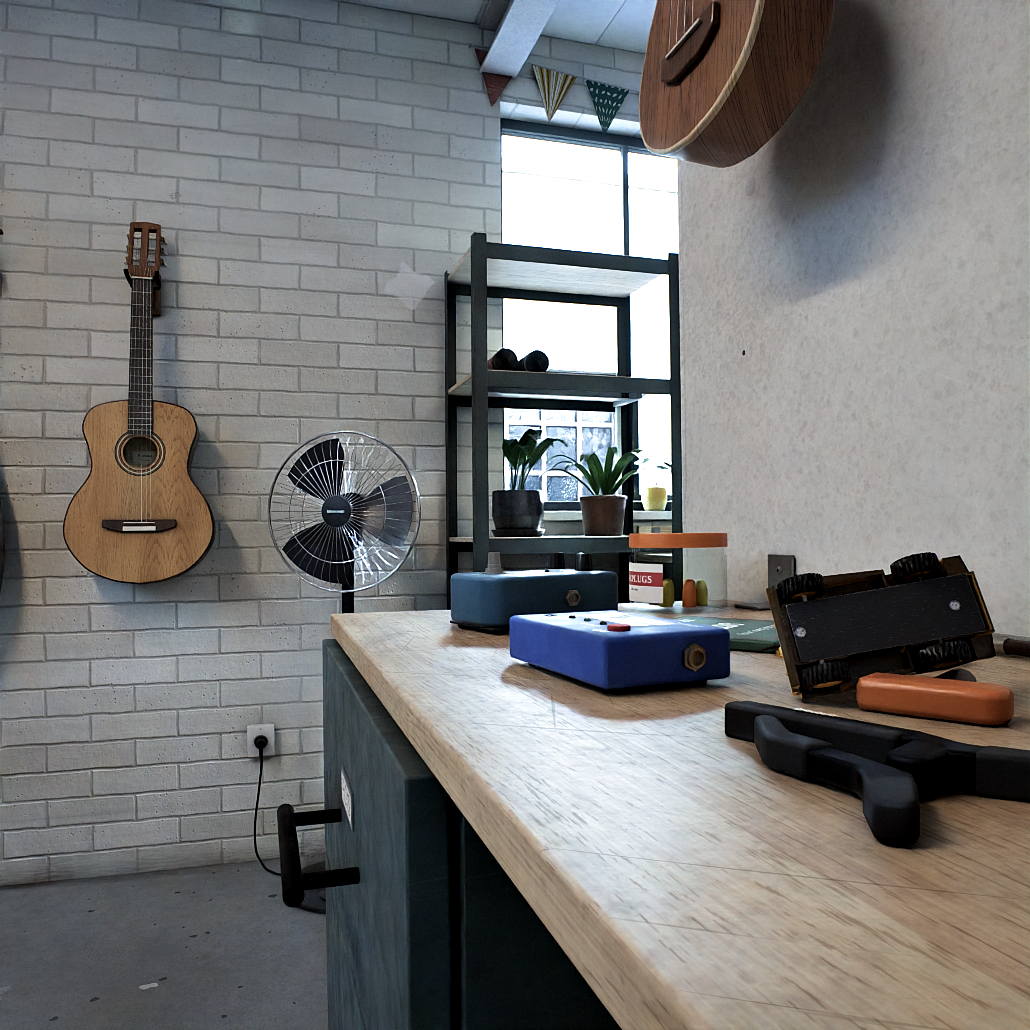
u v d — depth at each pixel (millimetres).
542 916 189
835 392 713
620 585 2656
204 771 2310
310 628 2403
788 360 777
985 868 175
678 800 225
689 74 677
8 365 2180
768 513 810
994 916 152
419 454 2506
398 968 343
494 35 2597
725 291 881
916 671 351
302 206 2415
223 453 2340
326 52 2441
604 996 155
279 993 1653
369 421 2463
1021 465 535
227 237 2351
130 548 2130
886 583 360
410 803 323
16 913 1993
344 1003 584
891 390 648
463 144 2562
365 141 2472
